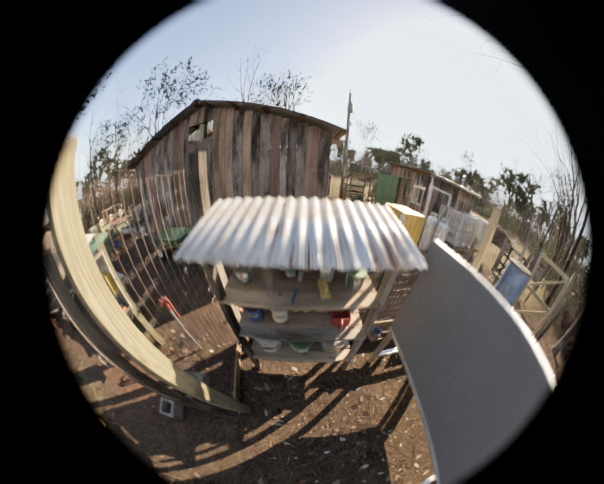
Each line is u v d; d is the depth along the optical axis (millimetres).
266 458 454
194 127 2494
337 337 1014
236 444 511
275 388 1162
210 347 1405
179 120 1817
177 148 2156
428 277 787
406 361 832
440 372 507
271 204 823
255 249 566
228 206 788
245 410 784
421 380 622
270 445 592
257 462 389
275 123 2289
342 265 549
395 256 593
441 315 633
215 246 543
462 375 360
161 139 1956
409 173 4977
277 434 716
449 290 608
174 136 1981
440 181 3831
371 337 1481
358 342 1057
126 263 2225
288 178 2861
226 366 1252
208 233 612
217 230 626
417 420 727
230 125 2178
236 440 551
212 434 511
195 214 792
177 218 2992
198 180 694
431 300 736
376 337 1473
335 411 981
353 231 699
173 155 2212
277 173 2794
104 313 102
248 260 524
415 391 633
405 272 3148
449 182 3497
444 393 408
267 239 600
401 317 1017
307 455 542
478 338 359
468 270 497
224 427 636
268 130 2347
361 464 416
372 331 1473
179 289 2092
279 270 1068
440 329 616
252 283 924
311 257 554
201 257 505
